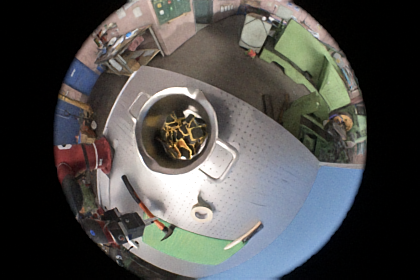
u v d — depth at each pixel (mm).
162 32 828
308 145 748
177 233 311
